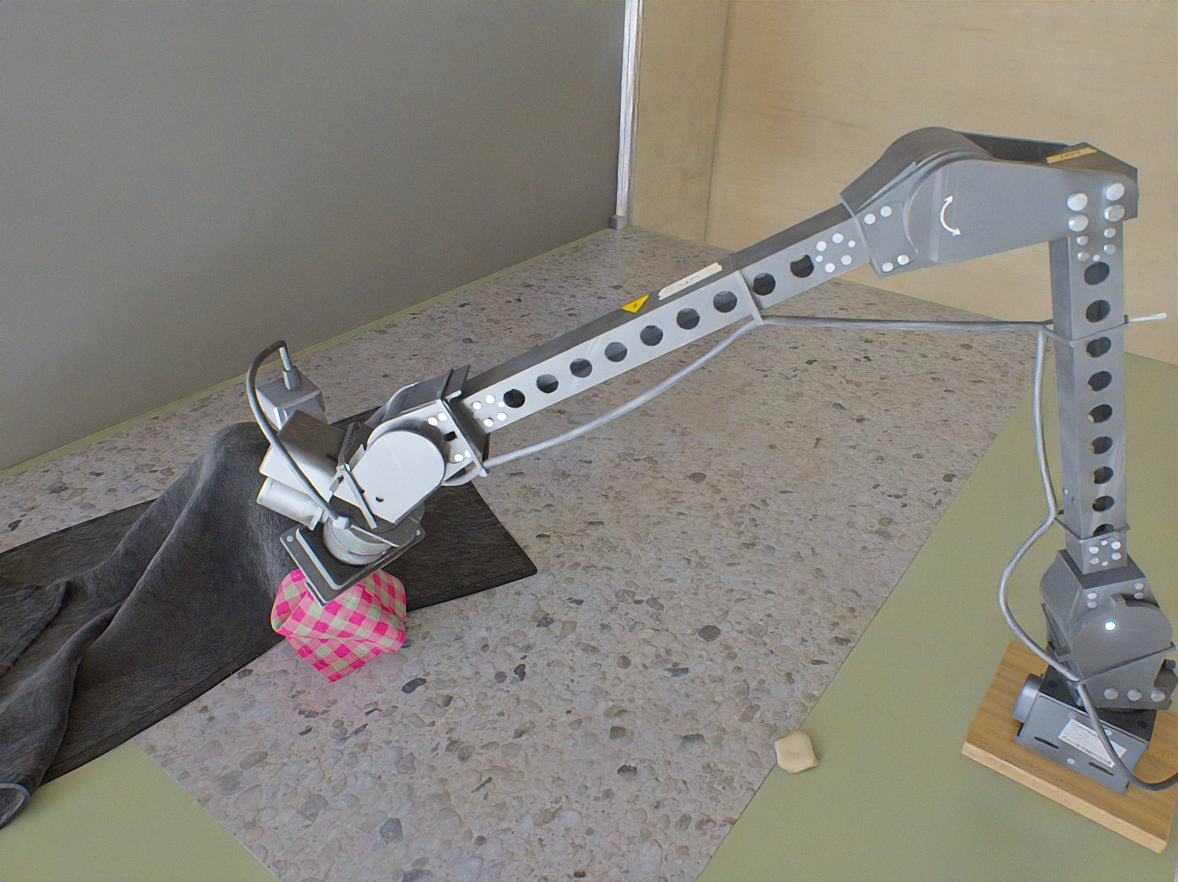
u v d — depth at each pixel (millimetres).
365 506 629
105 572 900
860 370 1437
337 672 838
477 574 962
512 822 708
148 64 1091
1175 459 1230
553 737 782
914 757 778
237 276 1293
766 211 2585
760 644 890
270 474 638
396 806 717
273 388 729
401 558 981
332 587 732
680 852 690
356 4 1301
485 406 615
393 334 1499
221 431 903
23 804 693
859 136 2334
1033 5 1983
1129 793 734
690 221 2626
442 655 863
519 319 1570
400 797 725
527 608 924
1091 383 622
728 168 2601
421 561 978
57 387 1135
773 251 553
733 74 2472
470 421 622
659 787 741
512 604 929
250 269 1307
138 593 833
